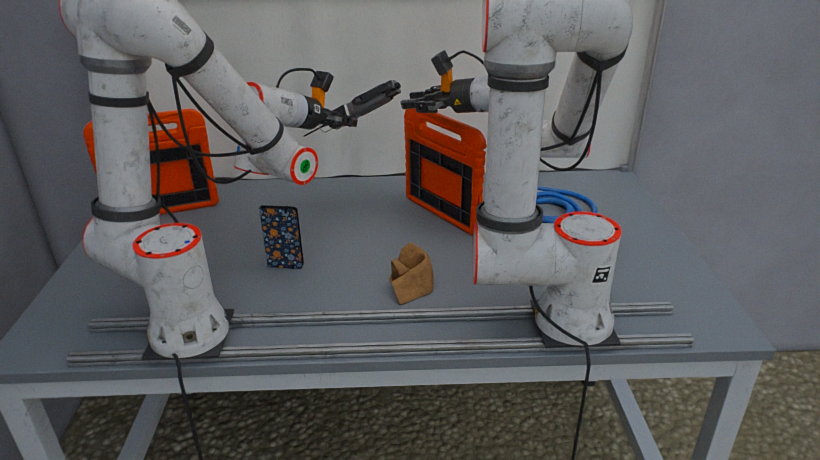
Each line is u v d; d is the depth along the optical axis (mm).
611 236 1106
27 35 1721
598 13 933
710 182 2016
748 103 1886
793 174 2012
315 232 1603
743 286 2231
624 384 1946
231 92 1101
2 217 1816
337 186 1825
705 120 1909
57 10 1690
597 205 1698
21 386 1211
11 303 1846
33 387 1213
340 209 1706
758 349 1200
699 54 1806
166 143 1606
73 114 1836
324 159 1851
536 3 933
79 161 1910
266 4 1633
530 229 1095
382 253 1512
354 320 1282
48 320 1315
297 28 1670
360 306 1335
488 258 1119
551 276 1125
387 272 1443
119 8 974
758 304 2274
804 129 1935
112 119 1094
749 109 1896
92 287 1414
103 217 1147
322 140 1821
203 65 1037
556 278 1128
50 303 1366
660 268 1437
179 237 1130
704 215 2078
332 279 1423
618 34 967
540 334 1247
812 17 1765
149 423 1848
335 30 1675
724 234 2118
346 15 1658
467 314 1279
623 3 952
